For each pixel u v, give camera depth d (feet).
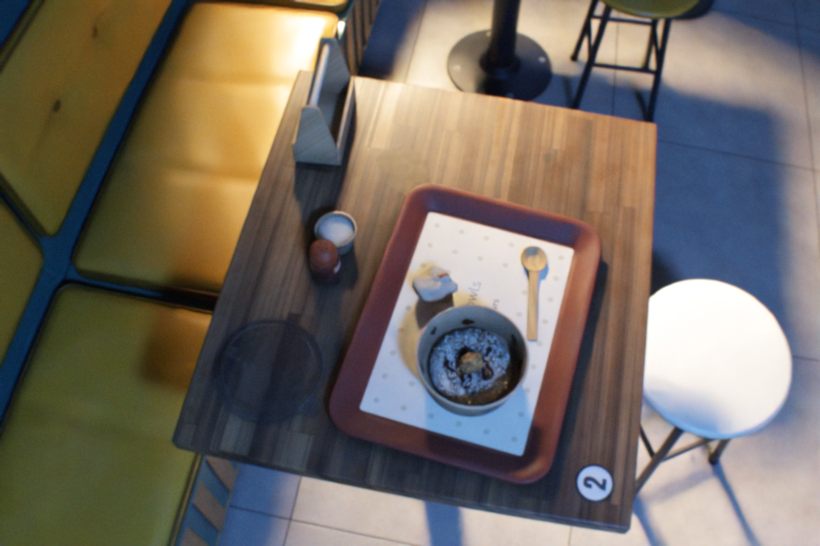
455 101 4.582
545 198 4.254
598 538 5.735
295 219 4.200
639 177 4.321
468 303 3.943
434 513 5.847
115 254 5.192
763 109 7.722
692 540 5.705
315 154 4.308
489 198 4.172
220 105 5.811
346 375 3.703
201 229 5.276
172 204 5.375
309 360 3.815
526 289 3.978
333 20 6.272
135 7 5.465
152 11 5.668
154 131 5.688
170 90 5.878
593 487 3.499
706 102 7.756
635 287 3.992
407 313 3.919
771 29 8.290
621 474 3.530
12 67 4.267
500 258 4.064
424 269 4.037
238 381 3.763
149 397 4.714
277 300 3.971
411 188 4.287
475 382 3.680
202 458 4.669
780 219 7.080
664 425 6.153
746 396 4.708
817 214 7.108
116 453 4.553
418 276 3.946
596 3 7.256
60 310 4.999
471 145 4.427
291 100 4.596
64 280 5.285
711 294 5.047
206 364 3.806
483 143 4.433
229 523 5.809
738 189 7.242
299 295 3.984
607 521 3.427
